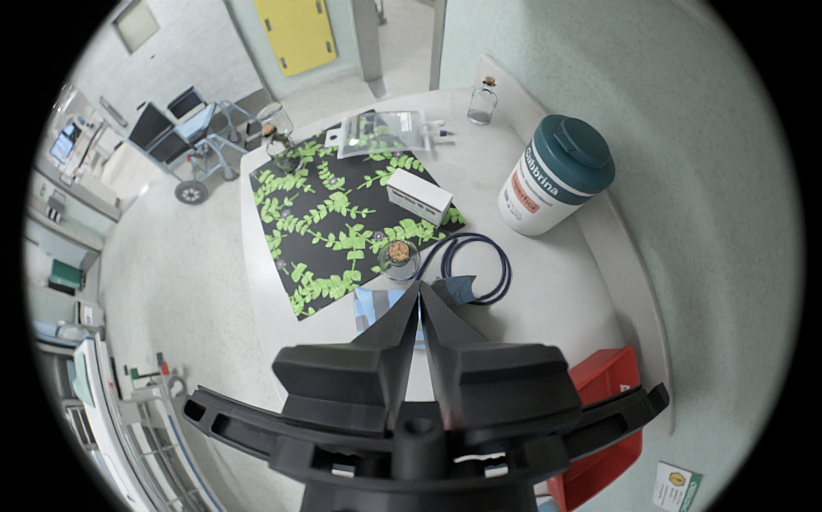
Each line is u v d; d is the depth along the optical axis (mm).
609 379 266
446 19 396
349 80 1738
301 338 296
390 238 336
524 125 370
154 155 778
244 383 1039
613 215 263
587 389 269
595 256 326
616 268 285
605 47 147
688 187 137
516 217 313
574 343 294
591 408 51
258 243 334
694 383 138
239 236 1295
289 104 1660
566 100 268
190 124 977
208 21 567
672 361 192
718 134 66
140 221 1353
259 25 890
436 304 97
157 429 625
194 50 703
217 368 1050
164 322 1101
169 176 1492
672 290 194
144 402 608
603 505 295
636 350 260
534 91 320
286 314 304
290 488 842
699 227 134
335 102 1637
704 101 64
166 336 1072
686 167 130
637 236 244
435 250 329
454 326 80
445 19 399
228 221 1327
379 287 318
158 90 741
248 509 712
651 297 223
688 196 140
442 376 70
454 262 328
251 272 321
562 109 286
